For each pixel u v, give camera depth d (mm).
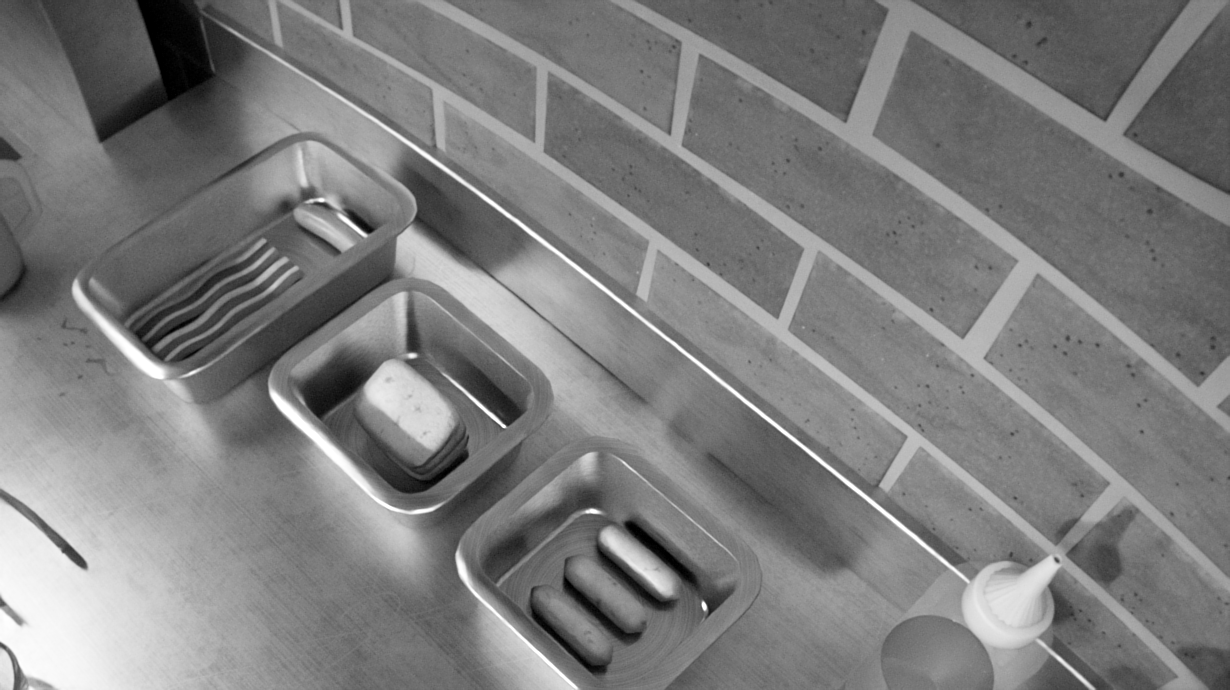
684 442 757
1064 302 446
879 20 409
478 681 680
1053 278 444
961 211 458
